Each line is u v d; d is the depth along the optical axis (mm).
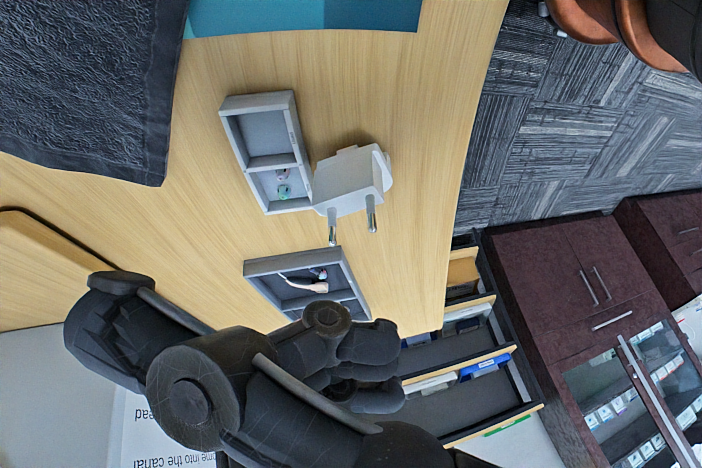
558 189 1666
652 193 2362
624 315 1546
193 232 83
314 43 75
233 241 107
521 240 1598
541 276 1517
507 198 1502
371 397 63
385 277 228
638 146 1680
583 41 667
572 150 1432
